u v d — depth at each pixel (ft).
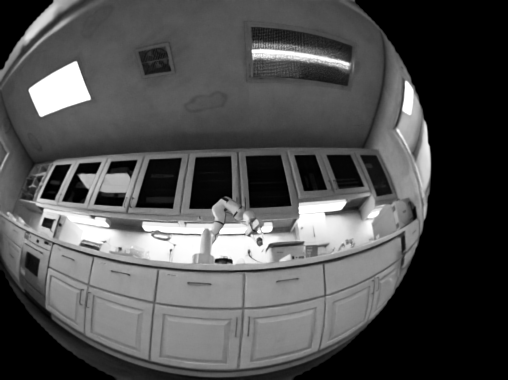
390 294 1.714
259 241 3.910
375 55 3.940
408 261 1.866
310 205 5.565
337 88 5.684
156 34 5.004
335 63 5.275
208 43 5.232
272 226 5.602
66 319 2.657
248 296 3.169
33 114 7.123
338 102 6.124
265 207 5.692
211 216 5.602
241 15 4.406
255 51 5.295
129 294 3.351
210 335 2.708
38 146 8.936
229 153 6.986
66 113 7.271
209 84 6.341
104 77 6.111
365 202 5.435
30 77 5.425
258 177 6.493
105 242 5.724
